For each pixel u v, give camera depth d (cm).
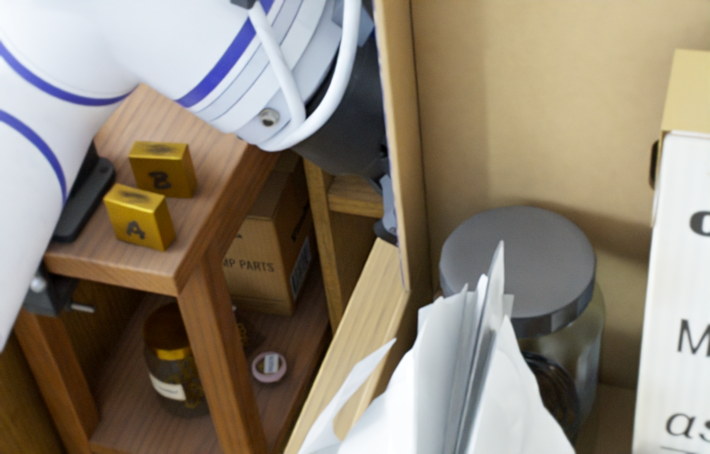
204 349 114.4
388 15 49.7
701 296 50.2
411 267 59.7
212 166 108.5
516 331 53.2
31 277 62.0
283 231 137.7
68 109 64.9
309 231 147.4
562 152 55.4
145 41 60.7
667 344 52.8
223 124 64.8
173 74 62.1
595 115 53.4
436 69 54.4
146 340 129.4
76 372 129.6
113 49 61.7
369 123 65.5
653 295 51.0
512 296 28.3
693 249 48.5
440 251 62.5
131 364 141.8
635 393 65.1
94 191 106.1
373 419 26.9
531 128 55.0
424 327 25.5
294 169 138.7
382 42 50.2
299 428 81.4
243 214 115.2
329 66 64.9
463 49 53.1
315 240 150.5
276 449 132.6
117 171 109.3
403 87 53.5
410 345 62.0
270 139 65.9
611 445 62.9
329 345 179.3
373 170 67.1
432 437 25.7
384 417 26.3
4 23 62.3
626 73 51.4
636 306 60.8
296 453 80.1
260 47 61.4
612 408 64.5
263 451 128.3
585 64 51.7
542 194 57.6
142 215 99.2
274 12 61.5
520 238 55.8
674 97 46.1
